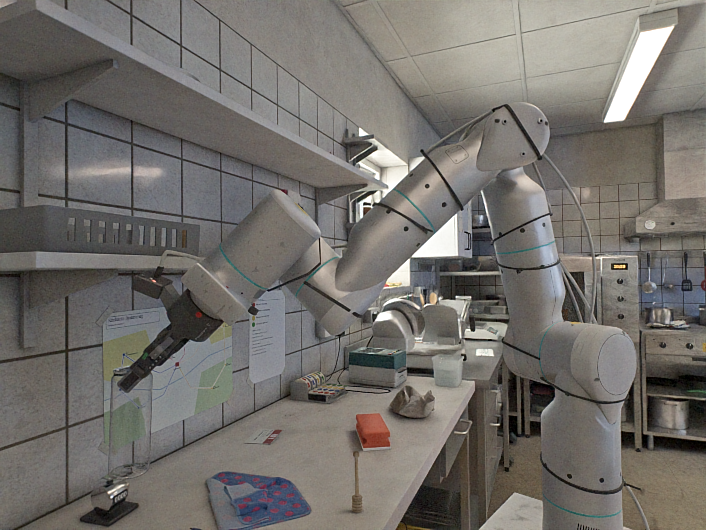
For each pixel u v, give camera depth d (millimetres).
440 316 2058
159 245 778
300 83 1732
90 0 926
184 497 884
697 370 3668
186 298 642
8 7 601
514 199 757
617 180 3931
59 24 614
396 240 685
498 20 2211
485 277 4369
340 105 2080
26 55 699
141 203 1035
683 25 2278
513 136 676
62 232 621
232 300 607
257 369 1437
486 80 2906
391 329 2049
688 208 3341
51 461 836
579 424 717
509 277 796
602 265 3322
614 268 3290
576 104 3350
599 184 3986
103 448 934
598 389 695
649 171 3836
